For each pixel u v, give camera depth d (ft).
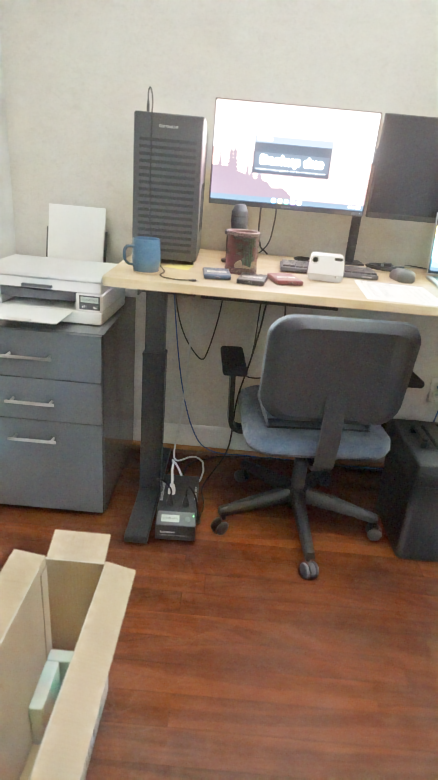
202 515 6.297
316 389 4.709
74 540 3.681
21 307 5.367
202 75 5.889
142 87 5.960
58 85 5.985
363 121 5.375
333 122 5.390
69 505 5.986
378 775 3.685
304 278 5.121
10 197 6.447
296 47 5.747
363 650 4.665
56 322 4.982
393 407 4.891
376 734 3.959
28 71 5.941
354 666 4.502
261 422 5.438
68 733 2.513
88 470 5.785
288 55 5.780
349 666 4.498
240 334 7.094
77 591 3.693
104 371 5.407
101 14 5.696
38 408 5.498
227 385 7.404
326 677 4.379
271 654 4.544
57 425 5.571
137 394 7.516
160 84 5.941
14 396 5.453
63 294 5.353
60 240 6.359
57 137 6.203
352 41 5.705
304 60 5.793
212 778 3.575
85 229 6.317
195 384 7.417
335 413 4.811
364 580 5.494
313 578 5.396
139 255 4.550
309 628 4.843
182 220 5.011
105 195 6.444
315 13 5.617
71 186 6.418
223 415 7.597
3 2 5.687
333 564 5.684
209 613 4.908
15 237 6.692
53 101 6.052
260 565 5.573
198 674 4.304
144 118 4.663
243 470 6.981
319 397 4.757
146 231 5.057
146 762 3.635
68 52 5.851
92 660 2.893
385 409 4.870
